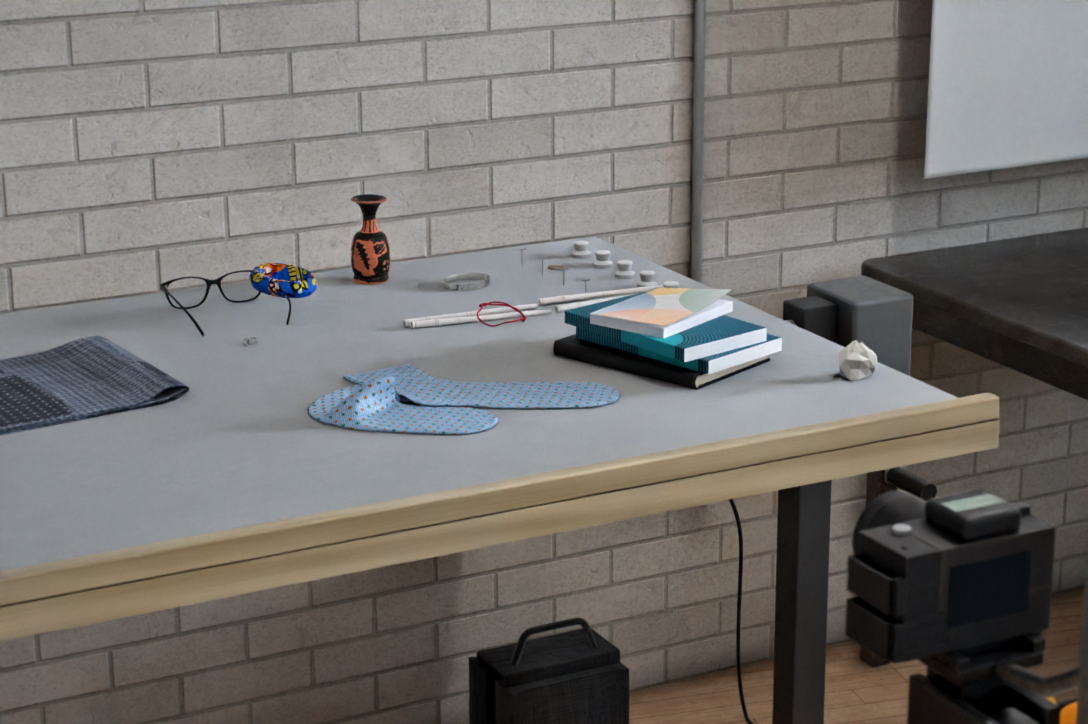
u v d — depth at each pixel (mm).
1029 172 3941
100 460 2273
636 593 3787
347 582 3524
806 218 3747
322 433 2350
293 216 3320
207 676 3454
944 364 3966
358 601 3542
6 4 3047
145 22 3142
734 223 3684
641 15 3502
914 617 1430
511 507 2141
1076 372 3329
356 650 3564
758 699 3803
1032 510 4152
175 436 2343
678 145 3595
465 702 3685
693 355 2479
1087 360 3256
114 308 2813
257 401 2454
